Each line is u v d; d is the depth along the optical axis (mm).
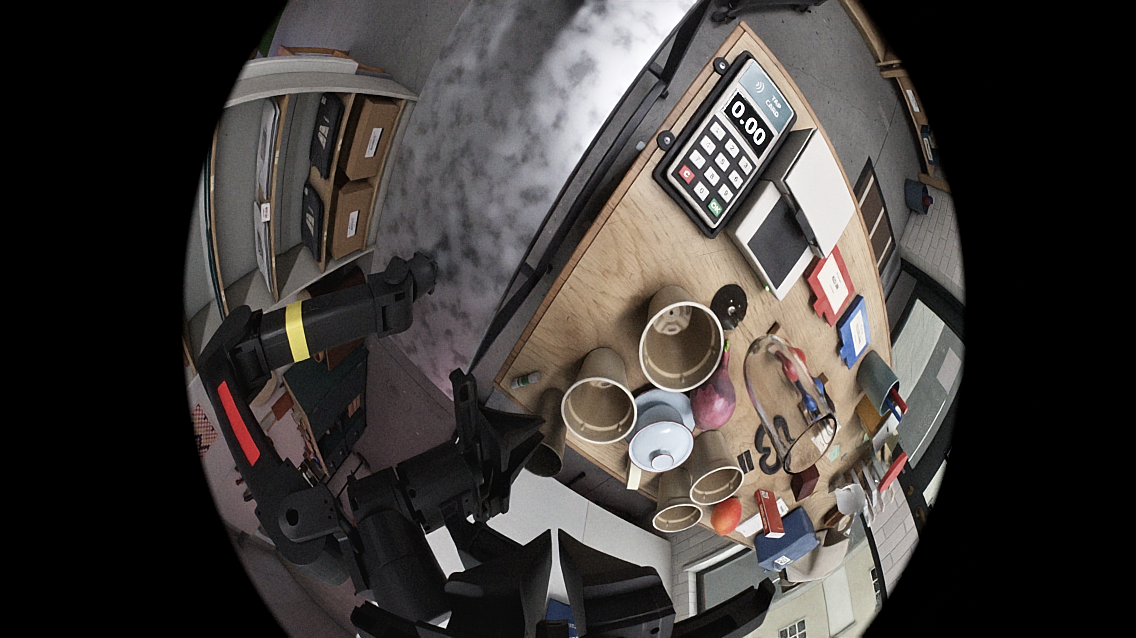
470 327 451
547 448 378
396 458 2584
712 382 305
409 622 50
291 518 73
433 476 162
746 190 240
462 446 188
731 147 215
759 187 225
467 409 185
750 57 175
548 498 1300
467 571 66
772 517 373
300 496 83
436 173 354
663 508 374
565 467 1863
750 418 370
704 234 279
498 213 364
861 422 299
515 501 1171
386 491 135
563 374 399
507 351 1539
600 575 68
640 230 300
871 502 299
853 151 665
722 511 424
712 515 442
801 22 477
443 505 156
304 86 350
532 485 1297
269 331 152
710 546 1253
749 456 401
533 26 248
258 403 778
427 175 357
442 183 359
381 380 1994
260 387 144
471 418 185
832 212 175
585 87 278
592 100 284
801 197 183
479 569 69
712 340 263
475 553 127
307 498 86
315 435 1302
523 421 254
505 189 349
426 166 352
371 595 85
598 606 59
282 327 169
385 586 86
